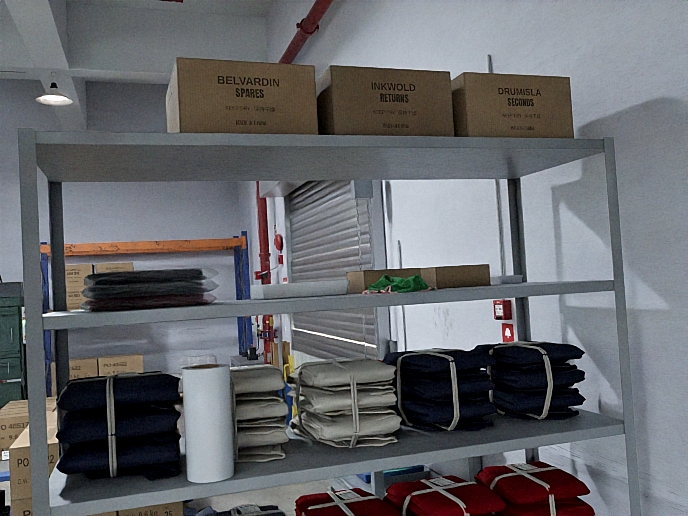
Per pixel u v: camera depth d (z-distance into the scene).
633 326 2.264
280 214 7.622
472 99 2.139
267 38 7.896
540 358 2.209
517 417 2.281
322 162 2.115
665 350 2.130
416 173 2.445
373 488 3.143
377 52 4.459
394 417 2.037
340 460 1.881
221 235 10.463
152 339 10.063
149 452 1.778
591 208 2.445
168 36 7.593
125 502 1.664
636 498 2.126
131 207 10.072
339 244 5.377
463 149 2.032
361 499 2.193
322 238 5.872
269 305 1.801
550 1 2.627
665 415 2.142
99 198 9.940
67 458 1.740
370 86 2.031
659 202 2.128
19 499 3.794
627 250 2.275
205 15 7.735
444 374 2.187
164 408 1.805
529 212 2.829
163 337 10.113
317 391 2.103
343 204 5.242
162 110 10.289
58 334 2.182
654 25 2.116
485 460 3.286
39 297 1.625
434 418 2.098
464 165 2.328
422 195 3.865
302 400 2.117
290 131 1.952
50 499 1.670
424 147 1.969
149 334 10.054
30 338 1.614
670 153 2.076
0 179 9.544
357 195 4.326
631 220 2.251
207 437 1.743
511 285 2.204
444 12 3.500
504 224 3.024
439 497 2.179
